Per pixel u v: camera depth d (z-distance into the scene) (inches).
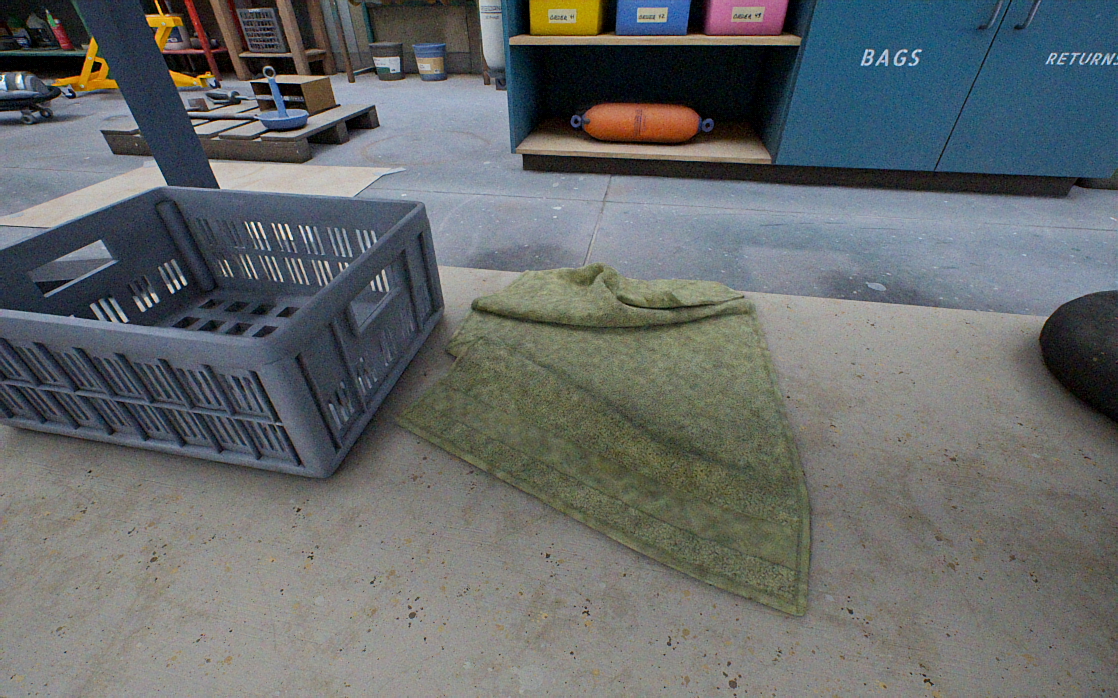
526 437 19.33
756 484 17.16
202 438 17.90
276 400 15.16
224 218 25.69
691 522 16.17
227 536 16.18
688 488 17.14
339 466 18.49
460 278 30.38
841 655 13.05
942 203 62.57
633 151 70.50
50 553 15.77
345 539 16.02
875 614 13.89
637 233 56.35
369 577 14.97
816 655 13.06
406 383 22.34
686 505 16.70
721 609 14.06
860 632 13.51
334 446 17.97
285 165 79.93
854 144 62.87
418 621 13.91
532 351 23.91
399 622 13.90
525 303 26.72
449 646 13.37
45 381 17.70
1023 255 50.41
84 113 118.68
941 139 60.67
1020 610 13.92
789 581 14.53
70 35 181.58
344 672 12.90
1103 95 55.09
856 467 18.10
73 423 18.88
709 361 23.07
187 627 13.87
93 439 19.05
